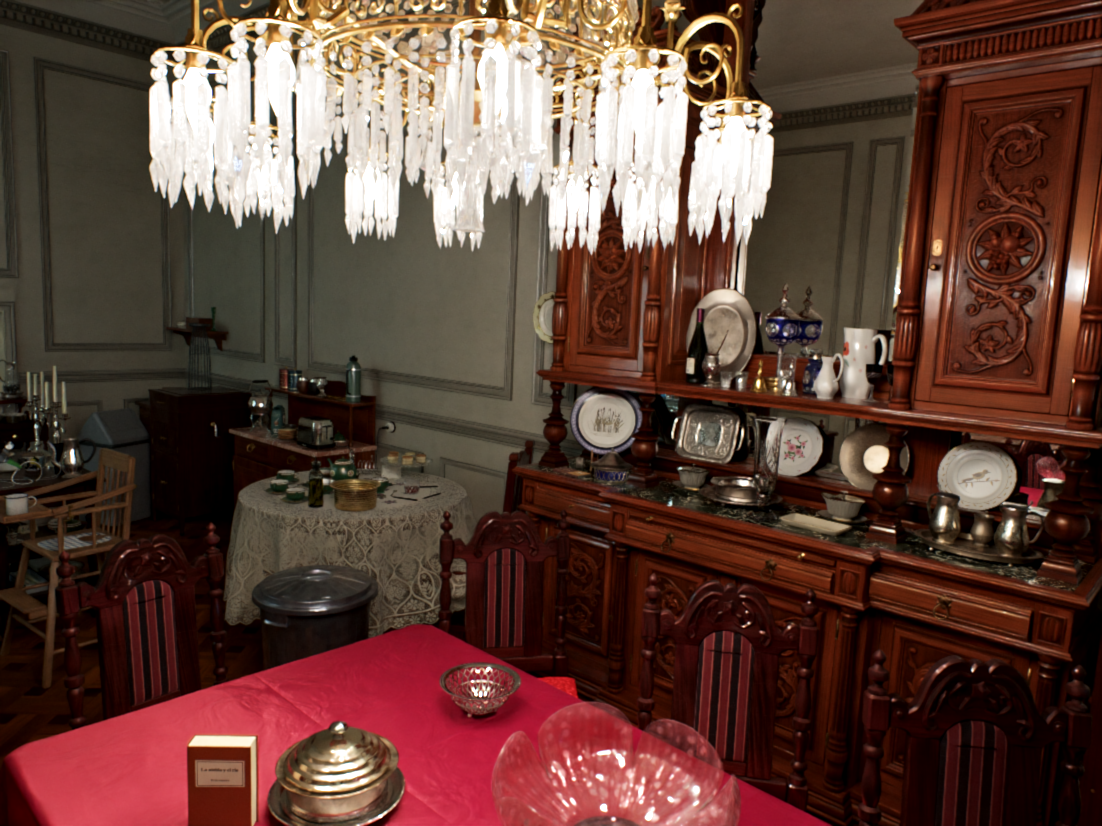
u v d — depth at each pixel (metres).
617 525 3.080
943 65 2.342
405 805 1.518
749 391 2.898
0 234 5.899
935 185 2.446
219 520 6.135
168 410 5.702
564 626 2.669
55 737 1.692
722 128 1.322
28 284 6.069
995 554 2.407
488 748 1.728
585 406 3.565
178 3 6.122
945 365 2.452
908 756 1.623
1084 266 2.203
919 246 2.443
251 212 6.062
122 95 6.396
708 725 2.014
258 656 3.839
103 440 5.742
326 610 3.054
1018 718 1.599
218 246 6.460
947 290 2.425
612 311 3.307
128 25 6.296
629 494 3.053
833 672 2.611
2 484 3.902
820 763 2.663
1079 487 2.446
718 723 2.010
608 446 3.495
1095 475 2.433
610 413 3.551
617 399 3.561
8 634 3.710
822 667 2.635
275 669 2.052
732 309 3.265
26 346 6.108
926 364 2.498
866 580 2.467
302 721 1.805
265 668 3.203
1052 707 1.612
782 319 2.966
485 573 2.609
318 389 5.329
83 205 6.283
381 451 5.136
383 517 3.646
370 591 3.262
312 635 3.083
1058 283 2.232
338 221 5.290
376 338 5.091
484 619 2.613
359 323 5.206
